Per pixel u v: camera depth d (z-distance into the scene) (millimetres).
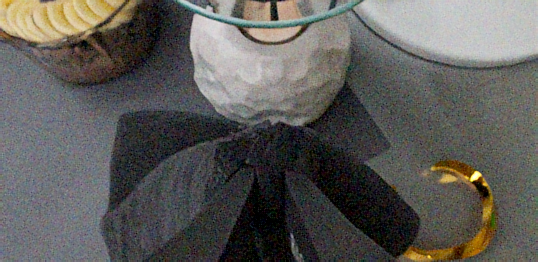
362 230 164
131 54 307
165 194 193
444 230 283
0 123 314
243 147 116
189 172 164
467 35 315
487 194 274
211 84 271
